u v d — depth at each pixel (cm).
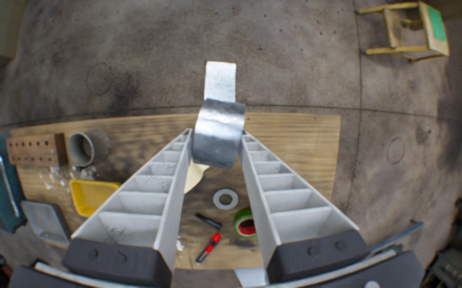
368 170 151.3
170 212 7.5
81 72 116.4
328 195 55.9
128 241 7.4
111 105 124.9
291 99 133.5
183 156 11.5
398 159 152.1
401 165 154.1
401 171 155.7
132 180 8.8
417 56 130.4
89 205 51.1
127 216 6.5
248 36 121.7
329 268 5.4
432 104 142.7
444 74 136.1
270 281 6.3
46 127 44.6
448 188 173.1
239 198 53.7
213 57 123.6
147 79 123.3
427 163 157.8
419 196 167.2
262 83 129.8
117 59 117.7
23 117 116.8
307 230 8.3
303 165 52.9
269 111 134.4
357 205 158.8
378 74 132.8
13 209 46.1
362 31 123.9
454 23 121.0
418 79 135.8
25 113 116.4
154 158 10.9
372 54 128.7
